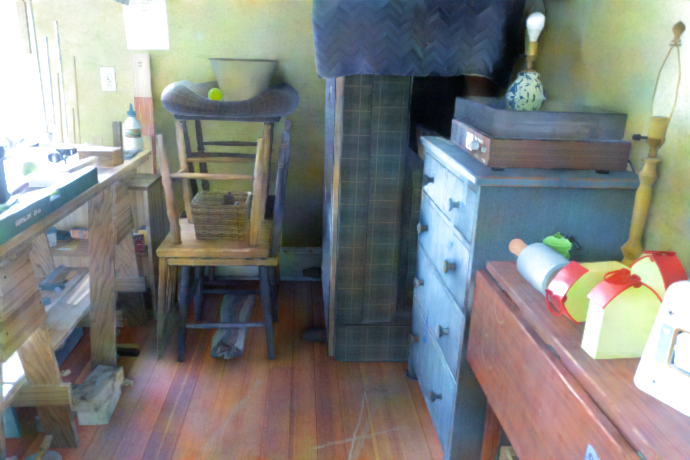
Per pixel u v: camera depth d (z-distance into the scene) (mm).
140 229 2560
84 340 2376
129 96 2748
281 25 2692
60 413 1660
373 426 1893
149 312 2582
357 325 2222
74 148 2138
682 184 1352
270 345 2261
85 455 1713
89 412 1821
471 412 1546
